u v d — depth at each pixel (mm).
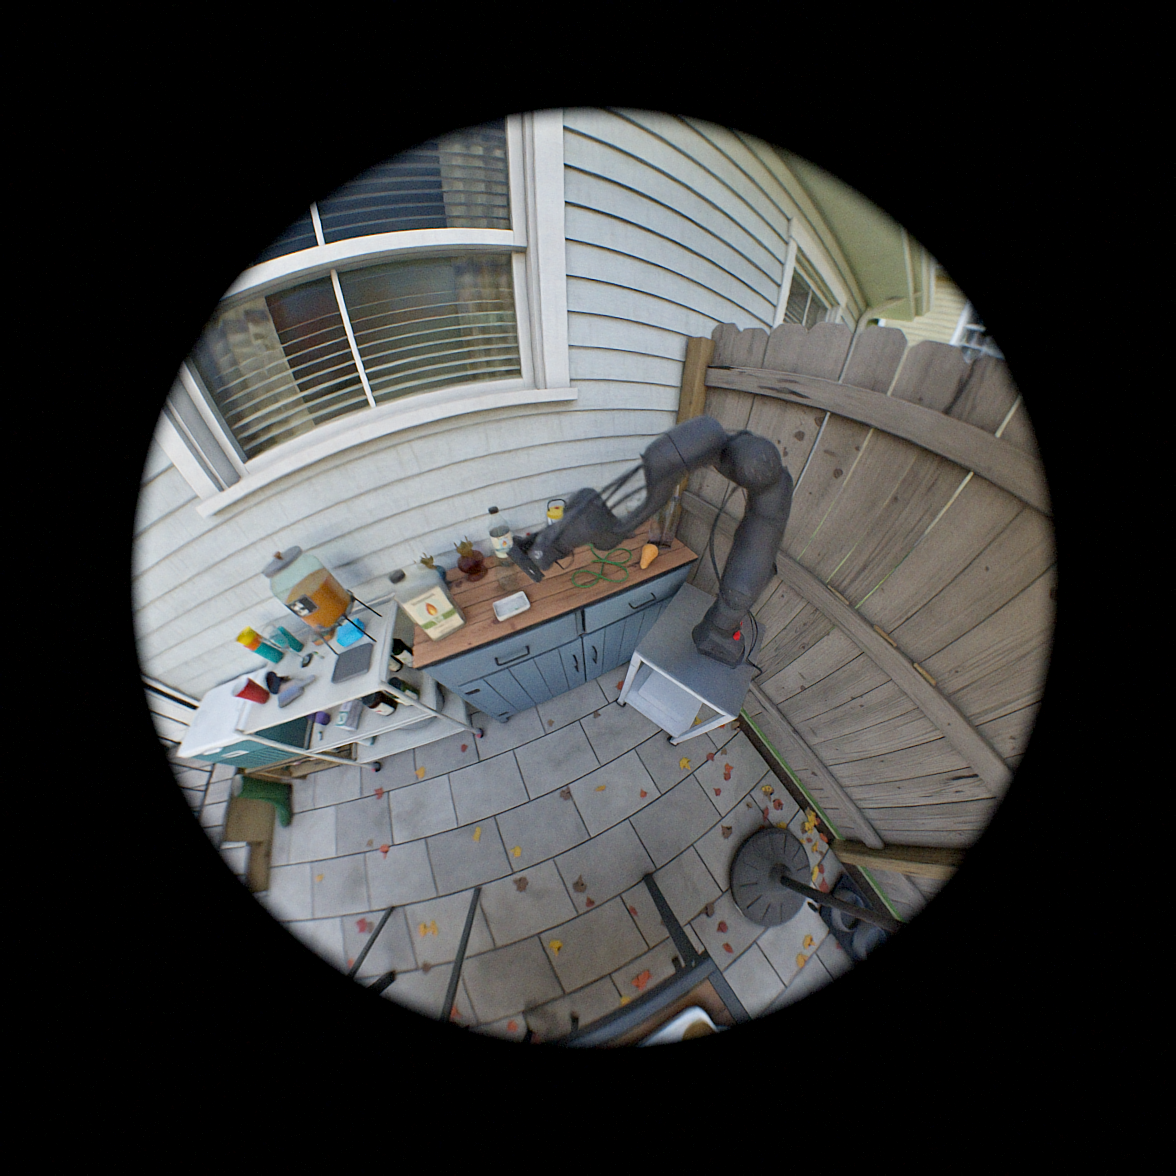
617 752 1124
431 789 895
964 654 254
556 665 977
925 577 346
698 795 927
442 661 624
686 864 686
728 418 793
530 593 810
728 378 679
